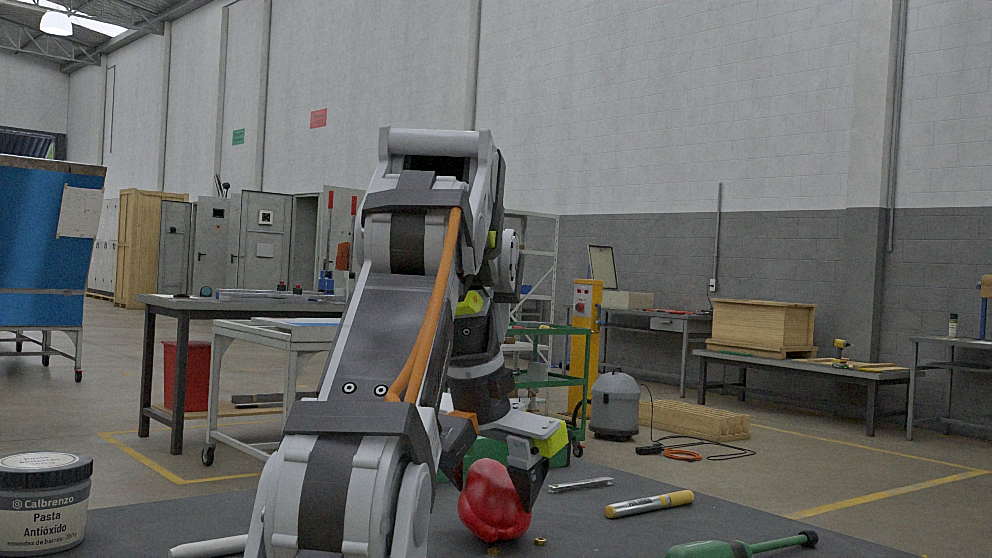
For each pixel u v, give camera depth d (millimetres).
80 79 28287
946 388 7155
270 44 17493
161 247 16299
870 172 7665
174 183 21369
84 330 11862
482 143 597
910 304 7502
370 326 512
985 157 7092
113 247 18573
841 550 894
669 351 9469
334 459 416
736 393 8798
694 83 9355
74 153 28517
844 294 7803
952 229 7264
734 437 6299
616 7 10274
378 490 406
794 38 8458
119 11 21221
